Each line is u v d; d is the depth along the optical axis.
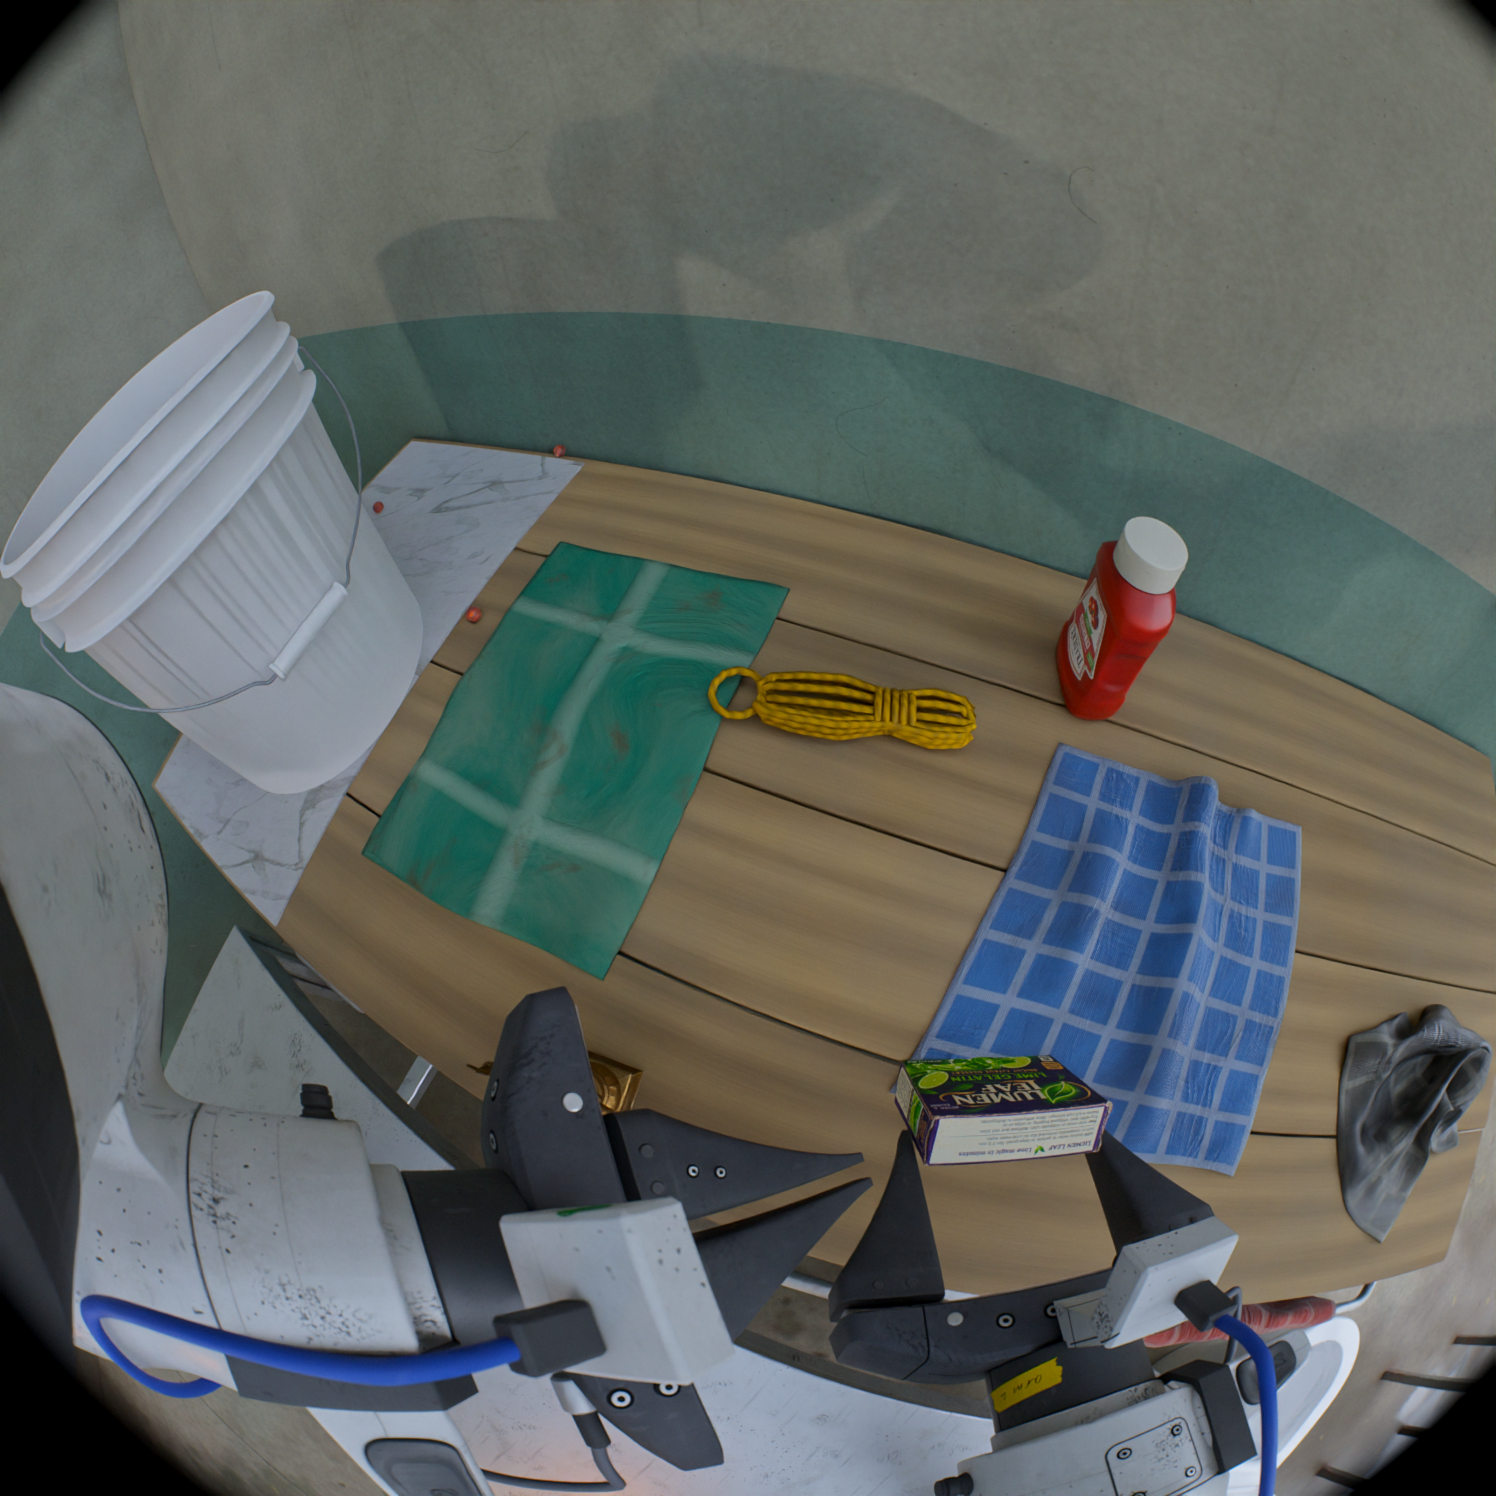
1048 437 0.468
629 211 0.421
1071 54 0.209
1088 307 0.361
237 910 1.067
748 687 0.518
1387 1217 0.198
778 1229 0.154
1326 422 0.322
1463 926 0.324
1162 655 0.512
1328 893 0.379
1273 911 0.380
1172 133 0.224
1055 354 0.405
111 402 0.301
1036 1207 0.297
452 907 0.422
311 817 0.468
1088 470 0.475
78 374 0.443
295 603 0.377
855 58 0.264
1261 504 0.410
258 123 0.335
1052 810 0.445
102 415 0.297
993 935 0.401
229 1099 0.429
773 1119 0.348
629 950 0.412
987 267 0.370
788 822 0.457
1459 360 0.204
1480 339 0.178
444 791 0.479
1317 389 0.307
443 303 0.559
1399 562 0.360
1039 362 0.417
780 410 0.557
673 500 0.642
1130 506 0.482
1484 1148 0.547
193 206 0.446
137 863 0.082
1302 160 0.184
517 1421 0.264
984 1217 0.298
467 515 0.656
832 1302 0.159
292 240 0.504
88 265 0.355
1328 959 0.355
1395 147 0.126
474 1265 0.093
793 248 0.413
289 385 0.331
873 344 0.464
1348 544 0.384
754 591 0.563
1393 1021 0.292
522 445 0.725
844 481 0.600
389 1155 0.426
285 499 0.342
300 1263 0.062
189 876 0.924
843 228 0.385
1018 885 0.418
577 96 0.329
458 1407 0.262
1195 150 0.225
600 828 0.455
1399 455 0.296
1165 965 0.364
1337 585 0.419
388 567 0.506
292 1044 0.478
